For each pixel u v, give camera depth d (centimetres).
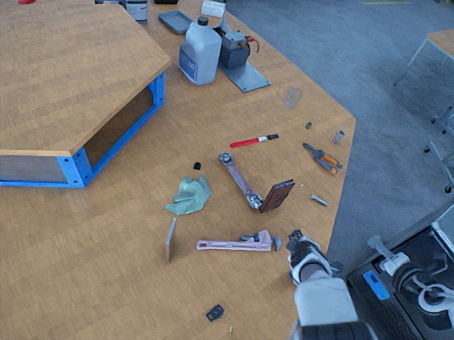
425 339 124.9
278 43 342.1
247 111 125.7
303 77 149.6
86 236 82.5
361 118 281.8
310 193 105.2
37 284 71.7
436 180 249.4
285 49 336.1
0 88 81.8
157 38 149.8
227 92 131.2
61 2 162.8
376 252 182.4
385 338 158.4
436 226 108.2
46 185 88.6
